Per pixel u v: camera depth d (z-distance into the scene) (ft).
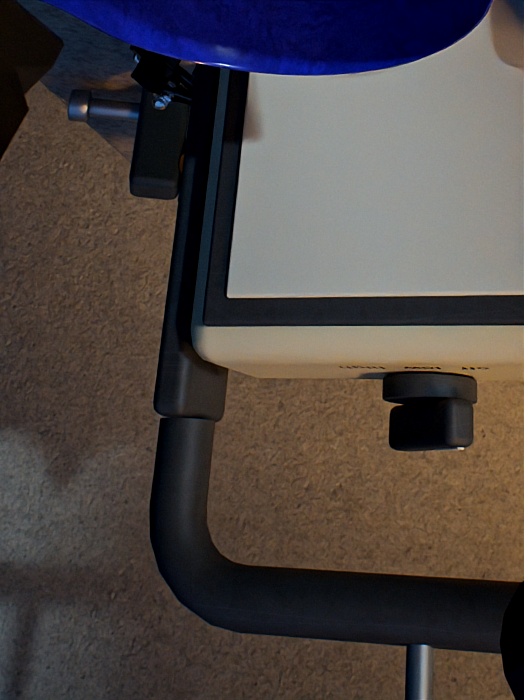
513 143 0.965
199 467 1.013
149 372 2.202
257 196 1.014
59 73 1.885
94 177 2.407
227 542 2.043
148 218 2.348
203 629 1.984
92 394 2.198
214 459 2.112
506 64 1.000
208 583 0.952
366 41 0.836
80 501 2.110
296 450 2.099
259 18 0.850
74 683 1.973
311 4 0.857
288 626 0.925
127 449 2.142
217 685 1.942
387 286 0.941
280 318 0.961
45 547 2.082
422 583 0.914
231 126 1.060
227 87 1.096
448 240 0.943
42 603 2.039
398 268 0.945
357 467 2.071
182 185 1.102
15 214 2.393
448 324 0.922
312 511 2.048
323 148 1.016
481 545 1.985
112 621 2.010
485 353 0.917
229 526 2.055
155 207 2.357
